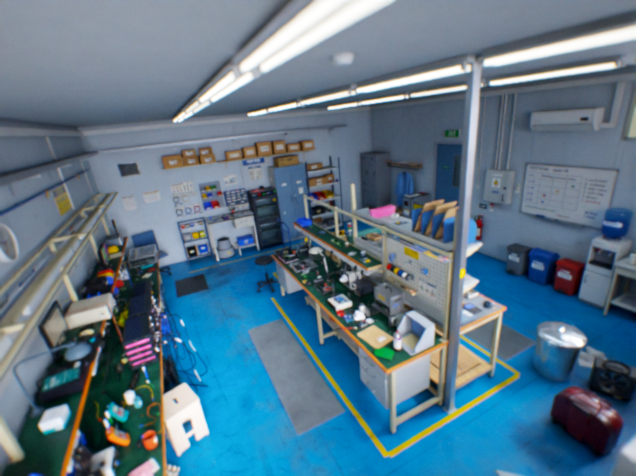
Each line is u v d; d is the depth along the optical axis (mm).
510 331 4033
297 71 1916
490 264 5773
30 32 823
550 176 4764
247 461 2769
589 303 4388
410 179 7339
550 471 2470
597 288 4243
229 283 6000
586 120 4044
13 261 2397
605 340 3732
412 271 3016
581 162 4376
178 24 883
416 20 1068
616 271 3907
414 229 2993
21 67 1166
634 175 3903
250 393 3479
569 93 4307
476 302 3230
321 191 8083
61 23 785
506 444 2702
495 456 2618
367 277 3939
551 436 2728
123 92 2068
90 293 3569
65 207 4005
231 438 2990
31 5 667
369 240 3892
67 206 4090
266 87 2581
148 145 6249
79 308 3091
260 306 5139
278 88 2739
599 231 4378
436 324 2962
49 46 956
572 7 1073
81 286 3848
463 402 3130
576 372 3339
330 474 2606
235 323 4754
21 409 2099
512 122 5045
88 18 772
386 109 7726
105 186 6176
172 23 870
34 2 655
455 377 2914
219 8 796
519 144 5078
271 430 3033
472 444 2730
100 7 716
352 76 2404
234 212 7318
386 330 3054
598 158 4191
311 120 7649
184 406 2834
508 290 4922
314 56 1514
